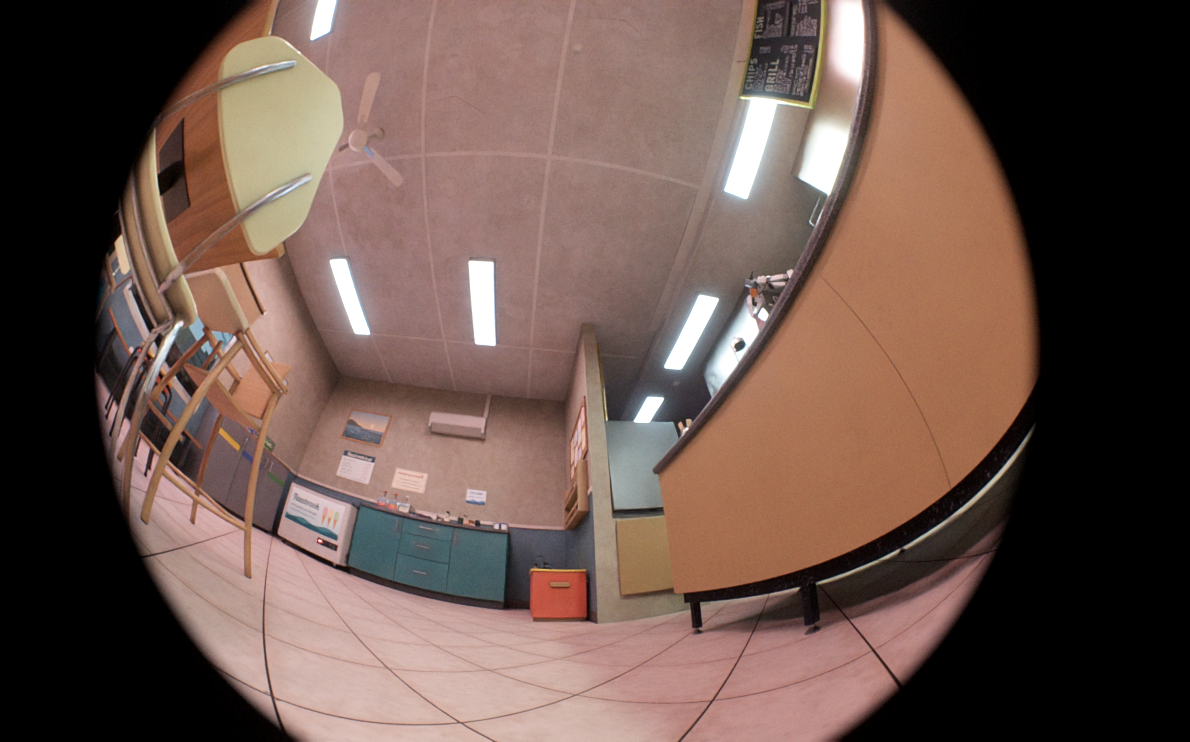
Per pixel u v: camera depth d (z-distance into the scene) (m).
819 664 0.147
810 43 0.603
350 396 4.129
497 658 0.587
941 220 0.157
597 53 1.565
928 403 0.223
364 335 3.725
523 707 0.260
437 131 2.006
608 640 0.902
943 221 0.153
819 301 0.540
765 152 1.950
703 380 4.285
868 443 0.358
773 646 0.345
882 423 0.331
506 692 0.326
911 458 0.239
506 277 3.178
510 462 3.909
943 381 0.191
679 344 3.631
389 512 2.614
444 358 4.077
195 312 0.155
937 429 0.190
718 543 0.791
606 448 2.472
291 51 0.111
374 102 1.659
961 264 0.131
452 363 4.152
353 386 4.278
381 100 1.664
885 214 0.304
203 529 0.333
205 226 0.267
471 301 3.297
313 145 0.270
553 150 2.229
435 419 3.957
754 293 0.982
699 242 2.719
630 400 4.594
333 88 0.244
